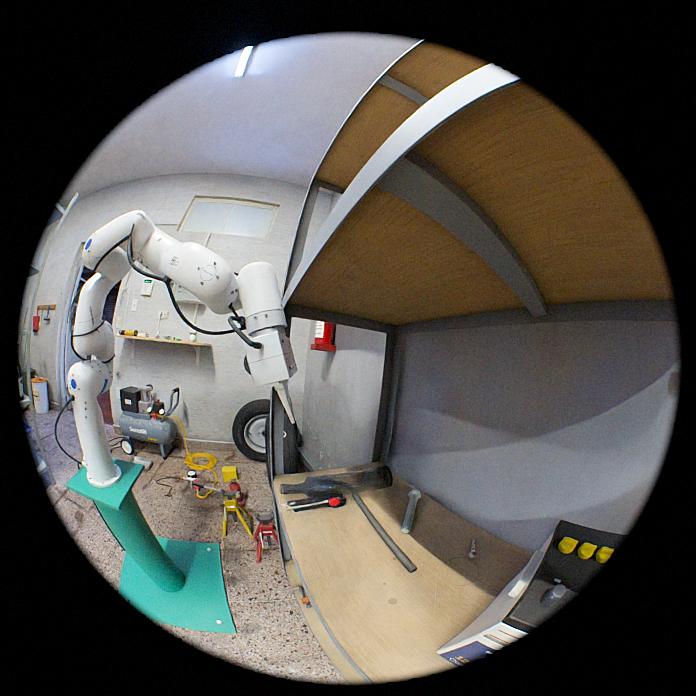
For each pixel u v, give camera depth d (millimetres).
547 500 165
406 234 166
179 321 1240
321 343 1115
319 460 1260
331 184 511
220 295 247
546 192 52
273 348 275
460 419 407
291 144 1007
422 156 71
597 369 140
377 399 729
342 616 93
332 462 1054
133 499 204
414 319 523
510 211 90
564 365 204
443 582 141
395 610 101
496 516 249
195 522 557
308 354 1732
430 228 148
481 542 211
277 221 1560
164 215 992
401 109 180
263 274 300
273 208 1564
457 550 209
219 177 1185
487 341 364
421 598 117
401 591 139
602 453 98
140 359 1061
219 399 1426
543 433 223
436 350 501
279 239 1590
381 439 633
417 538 265
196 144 643
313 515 333
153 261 212
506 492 253
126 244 151
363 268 258
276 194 1514
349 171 445
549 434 211
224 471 1015
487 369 360
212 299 243
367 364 819
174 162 725
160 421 973
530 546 140
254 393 1567
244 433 1337
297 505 336
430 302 363
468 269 206
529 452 239
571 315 180
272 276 315
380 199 122
